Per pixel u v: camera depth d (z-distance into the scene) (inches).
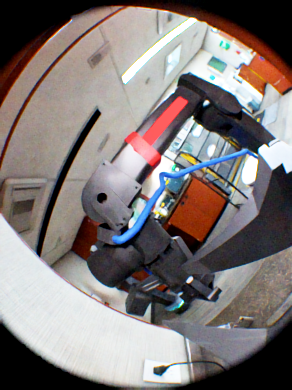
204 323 45.56
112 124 71.31
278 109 63.05
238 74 91.93
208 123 9.79
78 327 9.13
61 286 13.04
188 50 82.47
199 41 83.75
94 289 89.16
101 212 6.93
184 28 45.91
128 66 45.24
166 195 102.17
